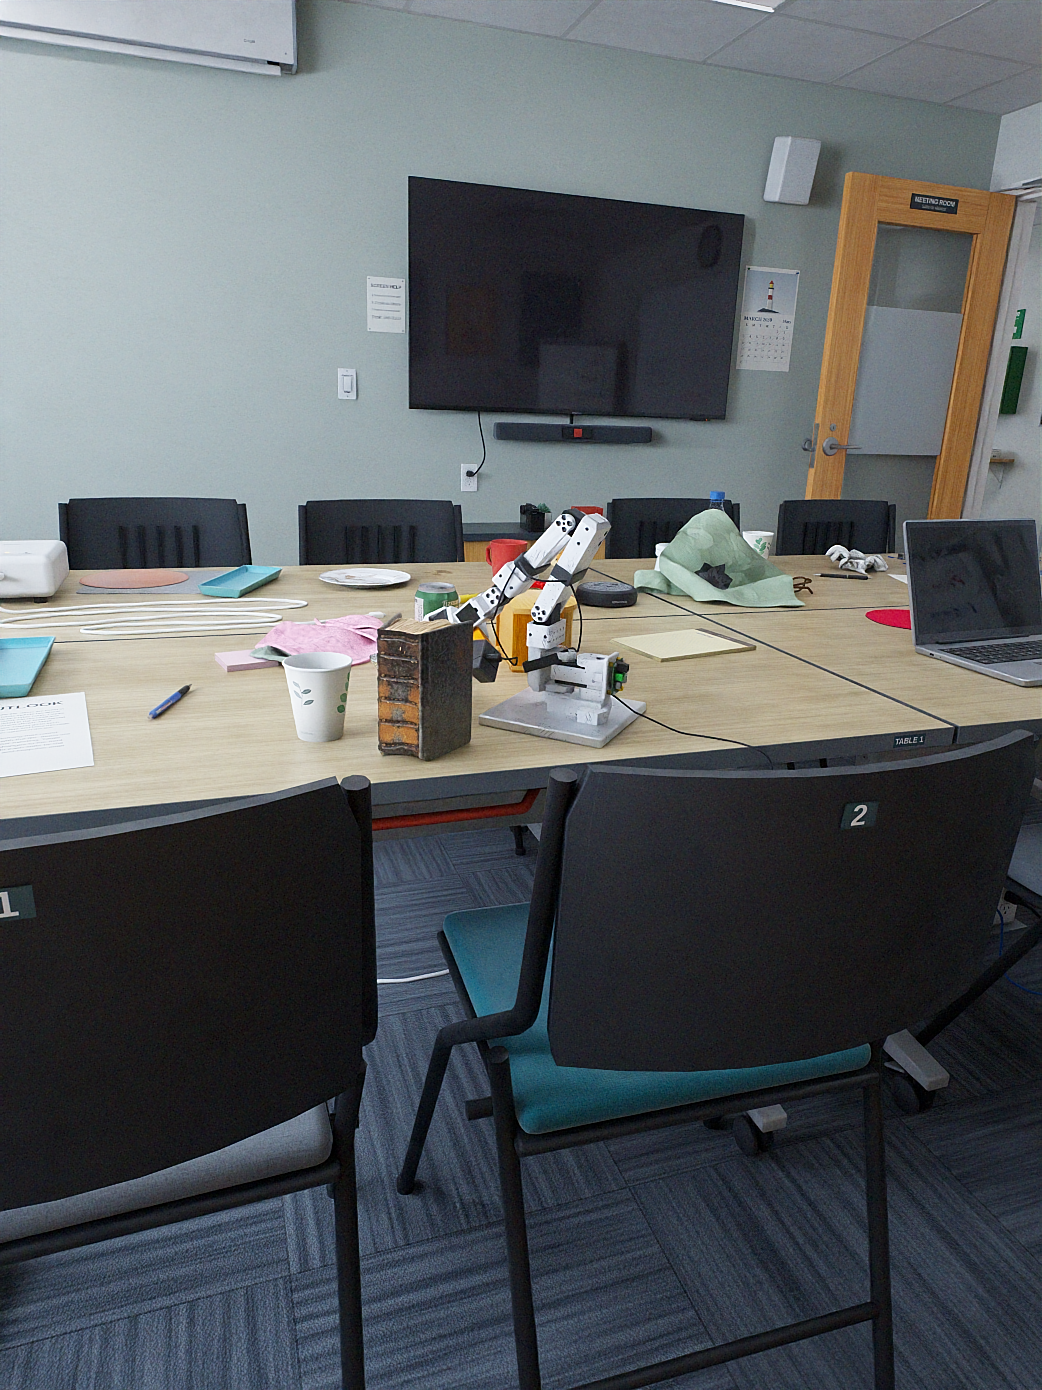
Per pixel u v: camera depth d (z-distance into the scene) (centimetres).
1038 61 352.9
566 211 358.7
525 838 246.9
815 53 352.4
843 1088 98.3
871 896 71.8
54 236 314.1
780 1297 120.1
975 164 418.2
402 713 98.5
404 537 255.7
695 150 375.6
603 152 364.2
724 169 381.8
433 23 331.9
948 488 443.8
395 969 187.4
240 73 317.6
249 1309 116.1
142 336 331.4
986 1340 115.4
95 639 146.7
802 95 383.2
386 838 129.4
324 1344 112.1
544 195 354.3
